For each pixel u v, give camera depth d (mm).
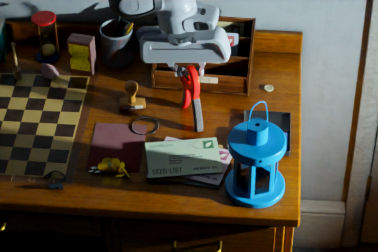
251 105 2409
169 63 2275
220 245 2208
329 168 2844
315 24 2517
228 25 2469
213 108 2402
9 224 2242
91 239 3074
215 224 2186
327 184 2887
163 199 2177
